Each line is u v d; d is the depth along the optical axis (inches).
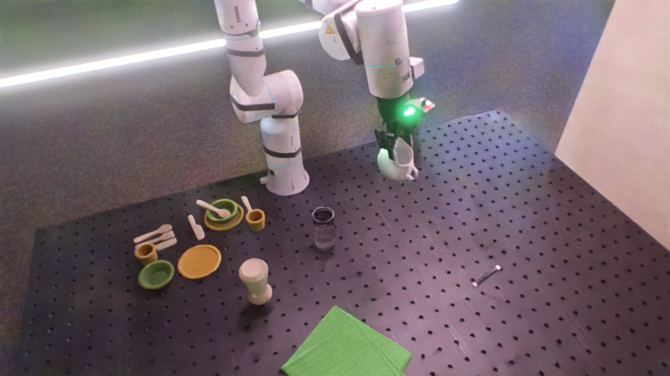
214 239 55.96
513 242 54.98
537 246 54.47
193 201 61.03
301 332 46.46
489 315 47.63
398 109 38.94
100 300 49.63
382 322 47.19
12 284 85.26
